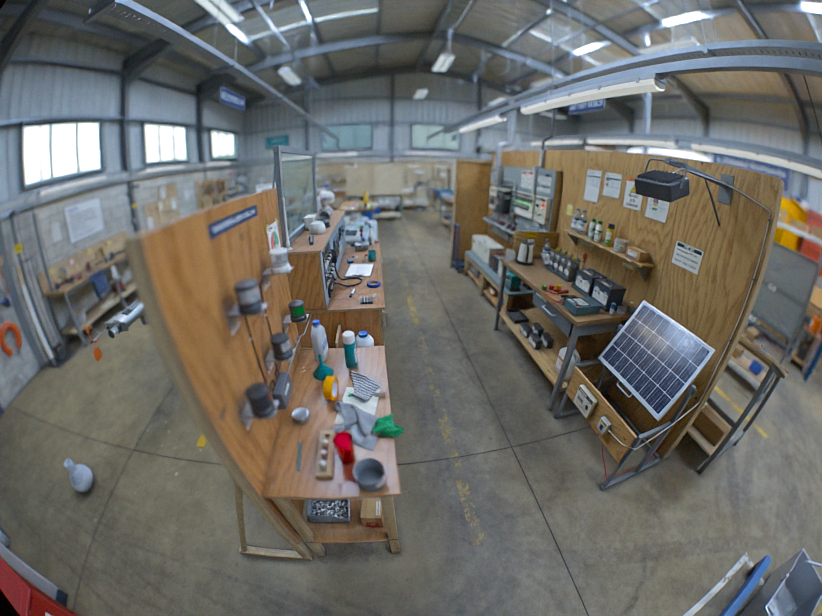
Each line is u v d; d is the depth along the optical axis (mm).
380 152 10743
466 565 1174
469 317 3698
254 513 1339
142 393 2035
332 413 1218
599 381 2065
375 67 9028
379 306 1910
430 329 3421
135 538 872
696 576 730
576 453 1822
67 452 1111
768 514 786
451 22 6075
